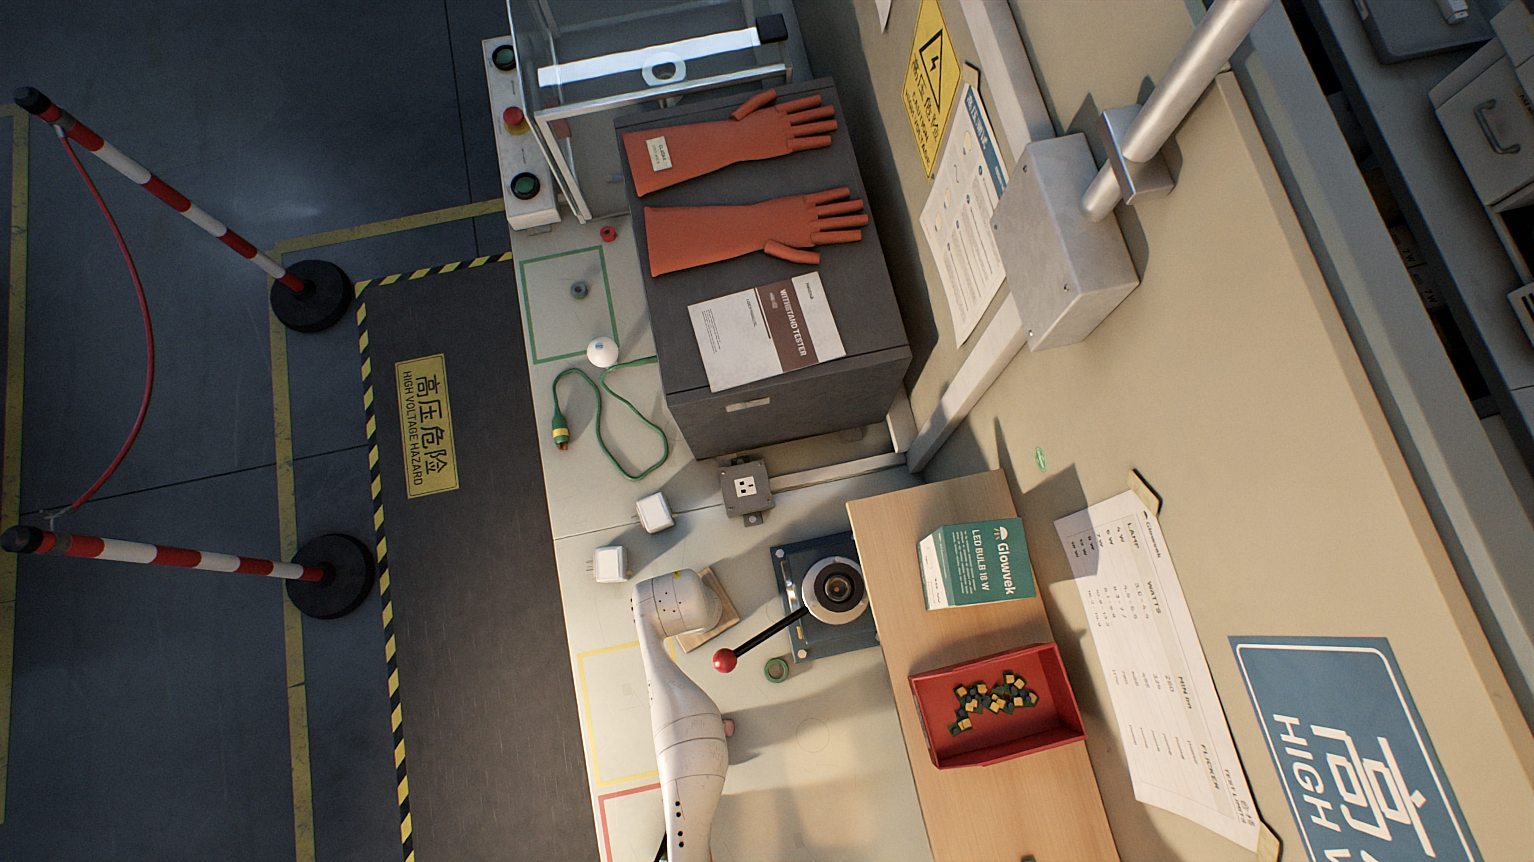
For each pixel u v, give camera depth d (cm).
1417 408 37.1
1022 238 63.8
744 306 114.8
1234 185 44.4
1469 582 36.4
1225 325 47.8
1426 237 156.0
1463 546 36.3
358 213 251.9
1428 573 36.9
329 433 232.7
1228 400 49.1
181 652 217.0
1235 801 58.0
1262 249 43.2
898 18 99.4
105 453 232.5
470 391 234.8
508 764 207.2
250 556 223.6
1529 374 146.9
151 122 262.2
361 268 246.7
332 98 263.5
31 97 154.0
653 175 118.8
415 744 209.0
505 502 225.7
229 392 236.8
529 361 151.8
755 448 145.9
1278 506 46.5
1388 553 39.0
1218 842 62.5
